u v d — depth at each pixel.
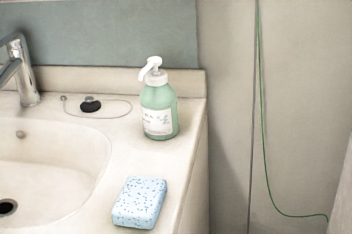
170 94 0.879
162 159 0.879
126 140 0.934
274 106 1.048
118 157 0.891
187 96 1.050
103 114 1.017
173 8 0.931
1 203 0.984
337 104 1.016
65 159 1.040
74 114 1.023
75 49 1.029
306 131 1.075
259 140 1.114
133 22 0.965
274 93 1.027
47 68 1.067
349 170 0.885
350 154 0.888
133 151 0.904
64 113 1.028
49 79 1.085
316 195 1.194
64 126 1.002
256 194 1.226
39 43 1.035
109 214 0.766
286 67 0.983
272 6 0.905
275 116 1.064
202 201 1.106
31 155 1.058
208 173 1.197
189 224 0.910
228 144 1.137
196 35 0.961
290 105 1.039
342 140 1.073
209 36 0.970
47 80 1.088
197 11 0.940
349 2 0.869
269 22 0.927
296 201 1.219
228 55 0.990
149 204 0.736
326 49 0.940
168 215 0.758
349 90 0.989
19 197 0.999
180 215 0.791
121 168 0.863
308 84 0.998
